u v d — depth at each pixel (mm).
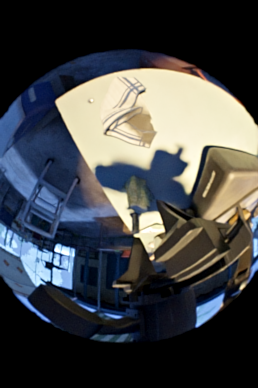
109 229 2687
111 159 147
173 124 96
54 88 183
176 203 239
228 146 95
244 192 79
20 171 968
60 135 709
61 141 764
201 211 147
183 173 161
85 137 115
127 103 70
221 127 74
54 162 961
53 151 840
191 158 134
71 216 2146
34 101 126
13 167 861
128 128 106
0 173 836
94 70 235
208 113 67
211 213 127
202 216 147
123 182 186
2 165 717
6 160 689
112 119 79
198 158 132
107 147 130
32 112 160
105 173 169
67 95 59
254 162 52
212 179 103
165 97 68
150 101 76
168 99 69
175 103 72
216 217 140
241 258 92
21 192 1428
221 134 84
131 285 93
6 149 196
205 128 88
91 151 134
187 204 243
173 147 124
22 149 688
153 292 56
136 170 163
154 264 3664
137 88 55
